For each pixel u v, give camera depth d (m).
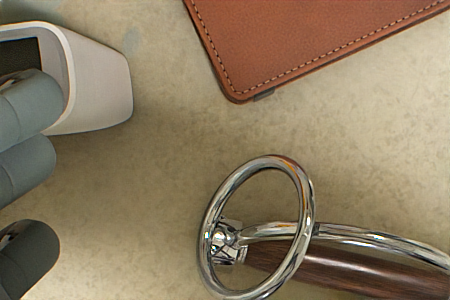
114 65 0.427
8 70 0.405
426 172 0.458
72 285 0.449
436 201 0.459
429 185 0.459
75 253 0.449
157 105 0.451
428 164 0.458
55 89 0.257
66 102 0.401
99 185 0.449
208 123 0.452
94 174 0.449
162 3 0.451
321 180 0.455
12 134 0.248
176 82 0.451
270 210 0.454
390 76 0.457
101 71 0.417
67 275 0.449
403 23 0.445
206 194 0.452
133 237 0.450
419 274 0.445
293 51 0.442
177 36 0.451
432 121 0.458
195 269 0.452
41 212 0.448
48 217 0.448
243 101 0.451
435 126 0.459
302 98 0.455
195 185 0.452
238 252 0.437
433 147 0.459
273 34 0.442
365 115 0.457
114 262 0.450
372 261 0.443
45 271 0.279
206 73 0.452
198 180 0.452
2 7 0.446
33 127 0.253
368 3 0.444
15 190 0.267
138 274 0.451
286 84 0.454
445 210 0.459
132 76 0.450
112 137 0.450
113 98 0.424
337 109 0.456
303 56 0.443
